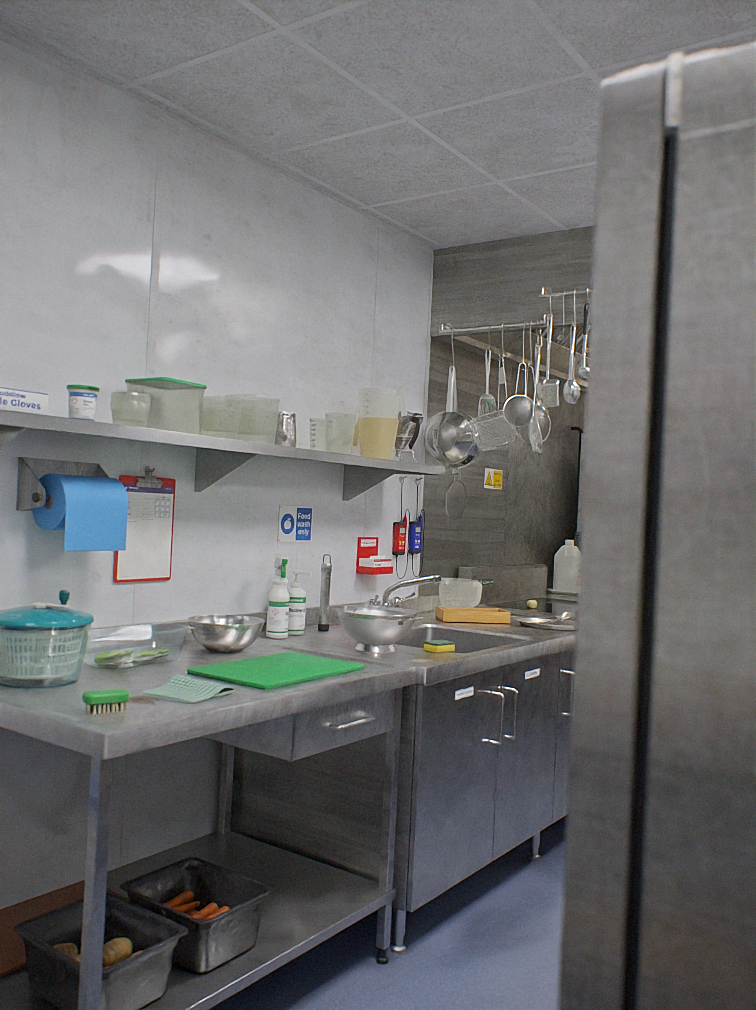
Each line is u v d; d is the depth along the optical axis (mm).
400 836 2714
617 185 824
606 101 833
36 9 2268
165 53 2459
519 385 4961
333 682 2389
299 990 2505
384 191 3444
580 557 831
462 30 2266
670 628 781
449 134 2894
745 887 737
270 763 3030
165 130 2844
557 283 3805
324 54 2422
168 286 2880
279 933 2378
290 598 3260
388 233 3879
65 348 2574
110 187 2682
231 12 2236
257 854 2905
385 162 3156
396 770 2688
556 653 3498
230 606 3163
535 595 5011
